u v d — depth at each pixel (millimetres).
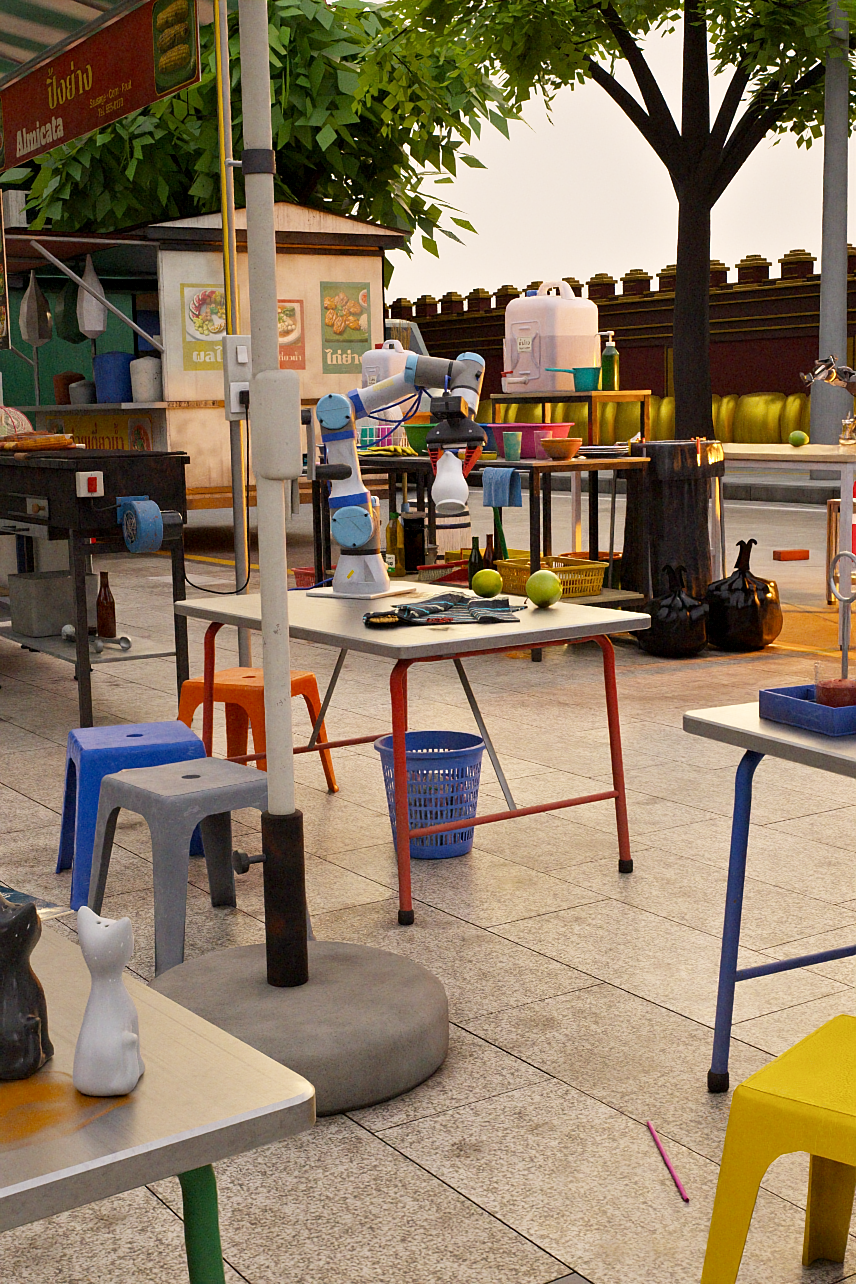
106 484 4699
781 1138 1494
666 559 6217
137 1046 1022
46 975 1217
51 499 4839
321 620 3205
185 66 4850
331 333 10847
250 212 2200
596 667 5802
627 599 6126
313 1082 2161
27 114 6143
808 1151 1478
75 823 3132
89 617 5383
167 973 2435
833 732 2003
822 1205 1771
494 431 6365
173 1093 1002
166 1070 1037
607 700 3238
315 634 3077
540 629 3024
